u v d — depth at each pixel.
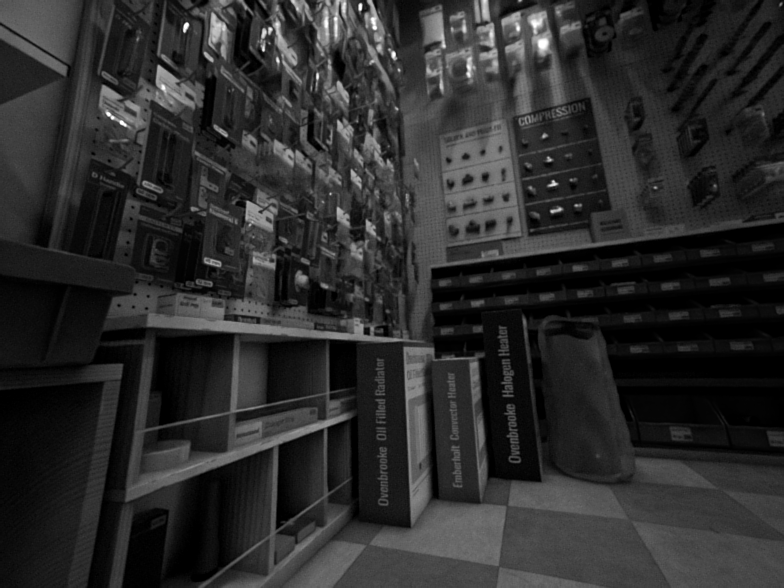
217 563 0.682
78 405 0.430
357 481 1.118
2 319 0.336
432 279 1.926
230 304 0.892
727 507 0.950
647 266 1.549
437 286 1.868
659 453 1.369
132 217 0.688
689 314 1.428
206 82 0.846
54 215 0.574
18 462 0.447
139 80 0.738
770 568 0.697
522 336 1.261
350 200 1.626
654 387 1.671
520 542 0.799
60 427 0.433
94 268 0.394
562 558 0.735
